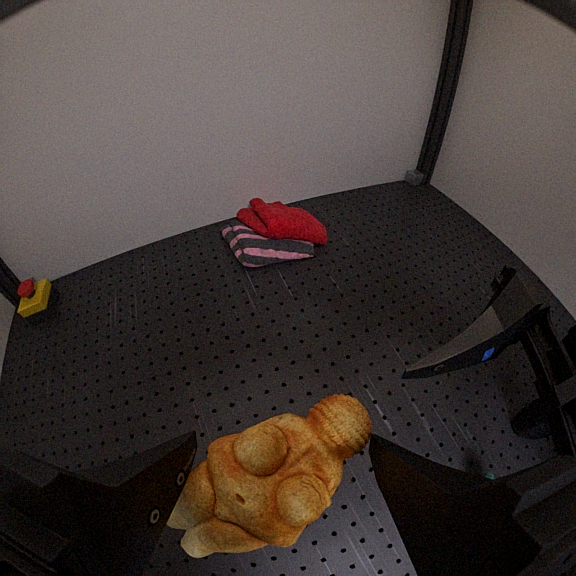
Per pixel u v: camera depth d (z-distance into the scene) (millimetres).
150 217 495
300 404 326
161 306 428
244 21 297
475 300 429
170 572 173
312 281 463
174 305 430
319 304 431
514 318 101
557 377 91
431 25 372
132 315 415
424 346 375
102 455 262
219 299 438
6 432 246
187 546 73
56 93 248
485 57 368
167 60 302
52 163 321
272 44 344
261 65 368
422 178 691
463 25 347
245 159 496
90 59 242
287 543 70
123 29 233
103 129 333
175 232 548
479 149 512
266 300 437
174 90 344
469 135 521
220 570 183
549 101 291
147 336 393
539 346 102
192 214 536
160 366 357
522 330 111
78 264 481
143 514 57
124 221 473
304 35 346
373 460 96
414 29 376
